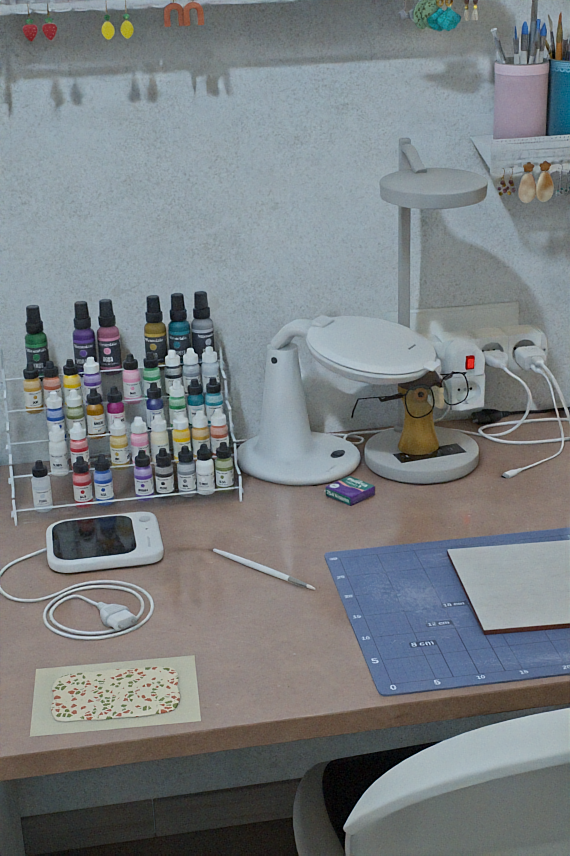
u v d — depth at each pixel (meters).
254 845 2.368
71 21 1.863
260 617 1.641
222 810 2.400
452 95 2.002
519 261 2.122
